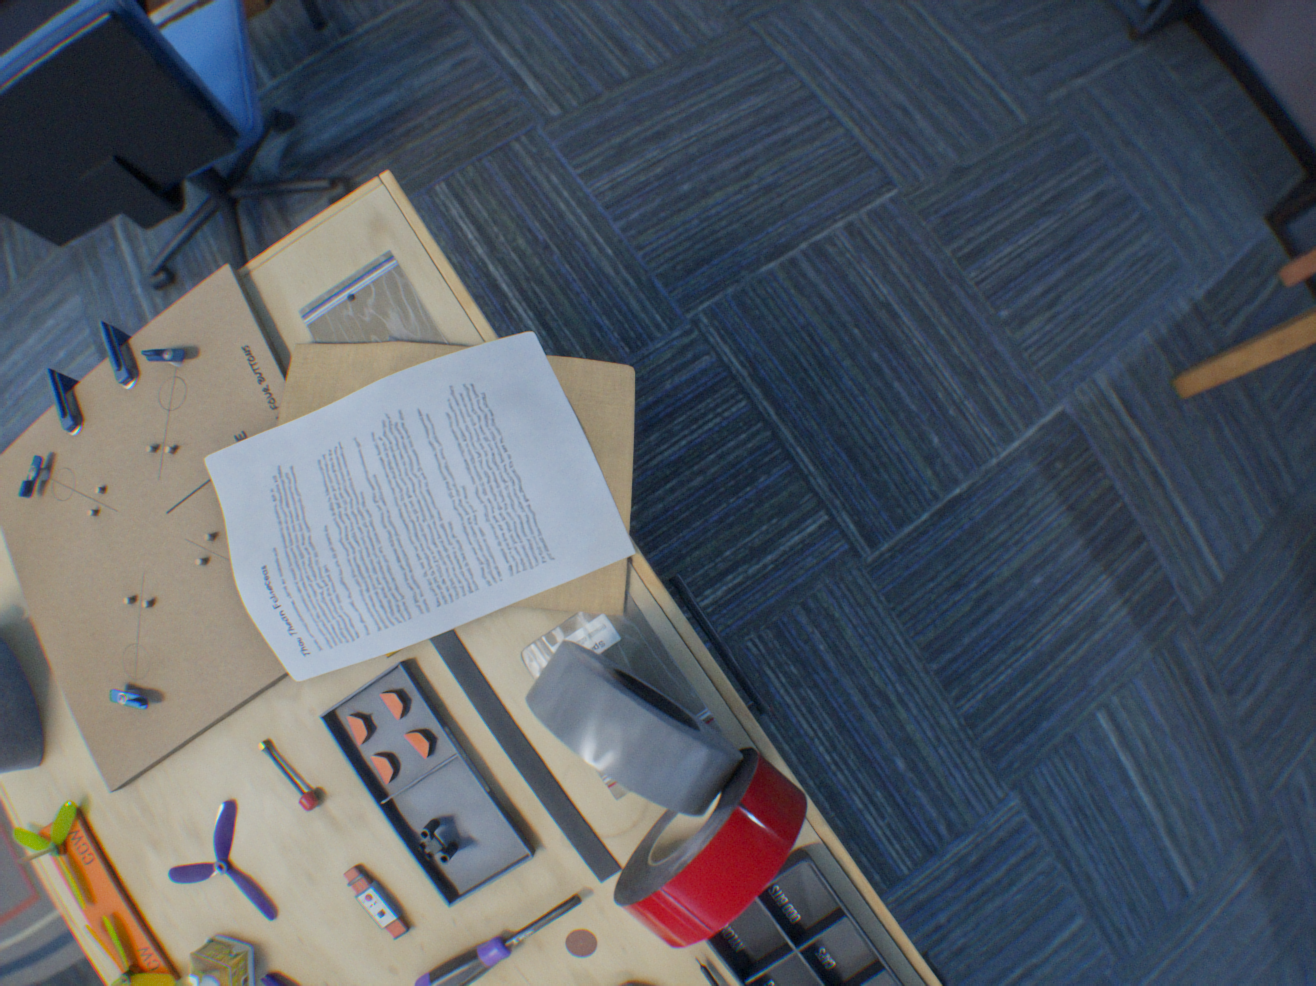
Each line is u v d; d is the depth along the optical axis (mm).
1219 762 1326
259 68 1629
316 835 518
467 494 535
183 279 1520
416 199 1549
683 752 401
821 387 1474
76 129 800
